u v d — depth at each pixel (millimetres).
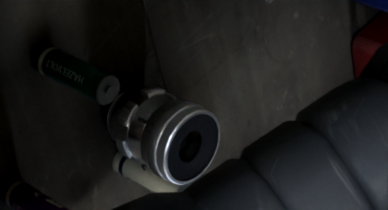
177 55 573
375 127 95
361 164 94
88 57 523
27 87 500
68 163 539
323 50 679
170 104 524
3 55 481
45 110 514
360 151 94
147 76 561
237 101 629
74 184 548
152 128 518
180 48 573
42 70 491
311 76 679
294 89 670
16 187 504
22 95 499
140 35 546
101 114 545
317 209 93
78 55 518
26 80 498
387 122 95
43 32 495
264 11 618
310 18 656
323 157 94
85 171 551
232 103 626
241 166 99
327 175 94
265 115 656
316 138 96
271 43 634
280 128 103
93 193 562
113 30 530
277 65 647
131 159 557
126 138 531
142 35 547
